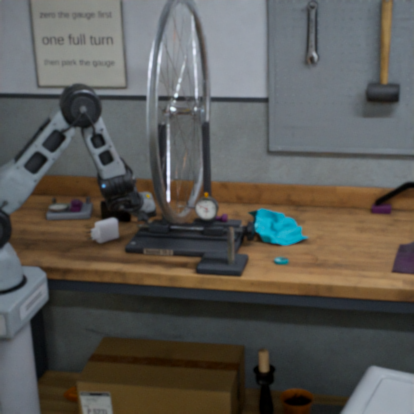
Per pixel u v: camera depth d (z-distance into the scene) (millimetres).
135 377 2663
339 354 2922
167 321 3021
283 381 3006
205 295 2286
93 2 2665
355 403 1611
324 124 2638
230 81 2670
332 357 2931
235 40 2622
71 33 2716
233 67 2652
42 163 2106
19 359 2194
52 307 3104
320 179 2718
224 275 2223
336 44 2545
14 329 2079
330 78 2584
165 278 2254
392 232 2490
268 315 2927
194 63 2674
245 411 2851
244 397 2890
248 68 2643
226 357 2769
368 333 2871
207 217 2149
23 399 2233
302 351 2948
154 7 2639
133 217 2678
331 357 2932
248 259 2306
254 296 2256
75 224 2630
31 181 2097
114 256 2372
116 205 2238
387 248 2373
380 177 2674
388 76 2546
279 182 2751
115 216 2640
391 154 2642
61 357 3172
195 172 2801
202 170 2571
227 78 2669
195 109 2299
